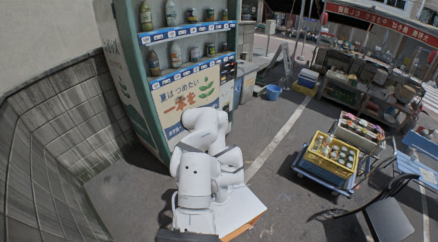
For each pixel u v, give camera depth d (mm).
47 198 647
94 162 1602
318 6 7662
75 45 1175
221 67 1437
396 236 707
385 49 9000
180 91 1203
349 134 1551
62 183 1014
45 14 786
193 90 1309
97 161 1633
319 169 1476
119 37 818
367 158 1335
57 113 1084
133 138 1955
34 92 844
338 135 1658
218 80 1501
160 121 1183
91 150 1521
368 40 9623
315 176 1518
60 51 1079
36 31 799
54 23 897
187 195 337
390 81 3329
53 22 884
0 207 271
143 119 1312
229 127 2138
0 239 197
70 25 1031
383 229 785
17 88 706
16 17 599
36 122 935
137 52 796
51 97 992
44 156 970
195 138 527
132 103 1292
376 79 2137
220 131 765
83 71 1143
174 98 1189
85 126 1372
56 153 1179
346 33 10702
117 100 1565
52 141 1117
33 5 661
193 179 337
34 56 887
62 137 1194
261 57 4749
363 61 3205
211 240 263
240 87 2522
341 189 1369
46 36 897
